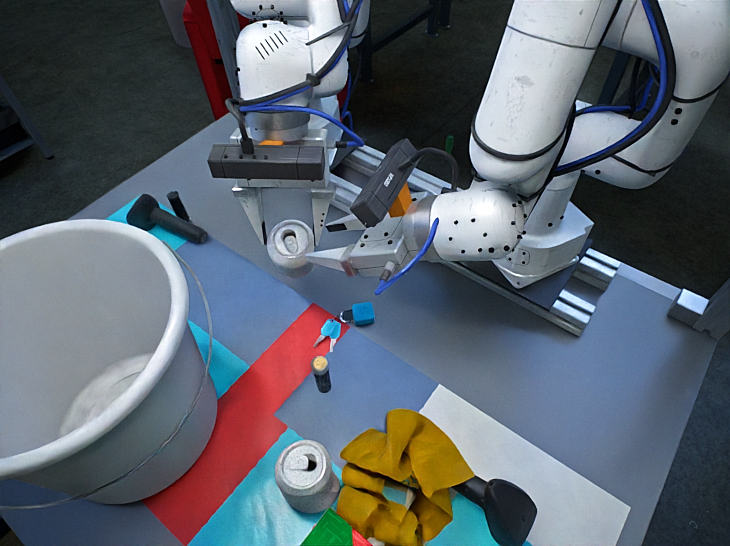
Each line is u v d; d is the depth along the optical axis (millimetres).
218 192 1016
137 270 623
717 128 2362
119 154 2369
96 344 721
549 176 561
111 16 3257
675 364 752
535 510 606
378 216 504
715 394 1551
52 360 678
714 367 1607
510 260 782
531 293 784
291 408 725
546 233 750
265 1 535
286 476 561
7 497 661
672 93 443
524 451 678
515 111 430
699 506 1356
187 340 570
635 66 545
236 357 779
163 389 516
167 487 662
